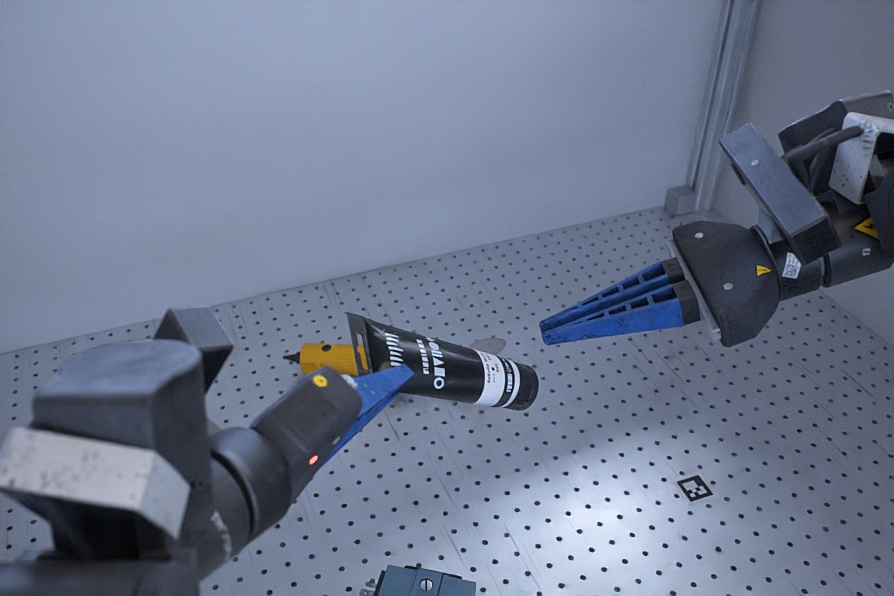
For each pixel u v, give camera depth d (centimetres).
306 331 110.4
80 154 95.2
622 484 88.8
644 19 115.0
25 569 27.6
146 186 100.8
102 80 91.3
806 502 86.7
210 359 38.9
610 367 104.6
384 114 107.9
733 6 117.8
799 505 86.3
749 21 117.7
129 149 97.2
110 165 97.4
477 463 91.3
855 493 87.6
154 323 111.7
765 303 52.0
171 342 36.0
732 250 54.9
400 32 102.1
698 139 131.6
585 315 57.8
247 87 98.5
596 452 92.7
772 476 89.7
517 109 115.7
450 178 118.1
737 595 77.5
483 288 118.7
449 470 90.5
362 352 100.1
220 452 38.4
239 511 36.9
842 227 51.8
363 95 105.2
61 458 28.8
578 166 126.2
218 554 35.8
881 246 51.5
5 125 89.9
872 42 100.0
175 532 32.0
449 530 83.8
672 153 132.3
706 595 77.5
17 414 97.1
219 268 111.8
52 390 30.0
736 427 95.9
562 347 107.9
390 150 111.5
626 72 119.3
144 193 101.2
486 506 86.4
